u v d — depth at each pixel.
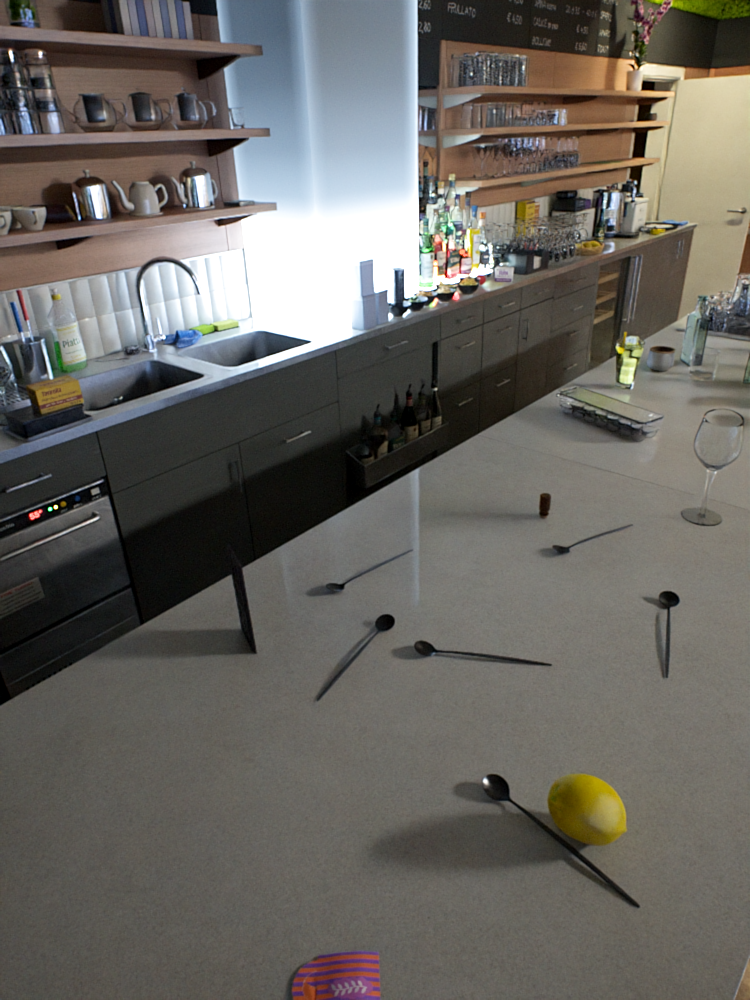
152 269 2.692
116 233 2.531
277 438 2.656
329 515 3.038
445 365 3.384
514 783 0.870
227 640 1.133
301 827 0.824
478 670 1.052
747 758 0.892
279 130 2.598
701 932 0.703
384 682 1.036
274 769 0.901
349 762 0.907
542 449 1.759
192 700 1.015
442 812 0.836
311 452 2.828
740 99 5.584
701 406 1.987
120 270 2.581
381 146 2.803
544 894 0.743
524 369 4.018
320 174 2.605
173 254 2.731
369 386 3.033
